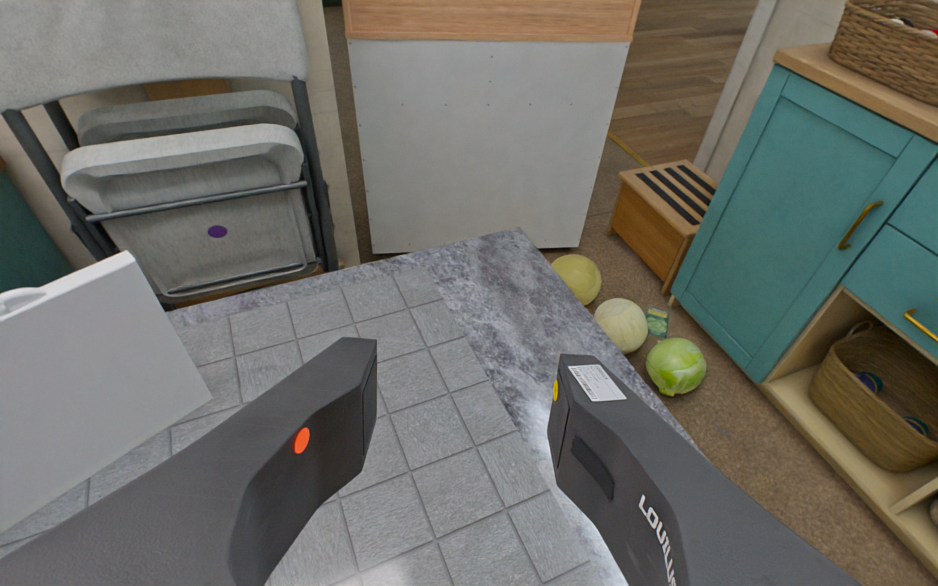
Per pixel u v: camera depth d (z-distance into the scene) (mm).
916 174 1024
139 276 517
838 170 1170
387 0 1315
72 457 567
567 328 803
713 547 78
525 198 1802
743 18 4410
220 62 804
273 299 816
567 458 116
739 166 1411
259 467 85
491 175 1719
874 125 1073
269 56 809
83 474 590
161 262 986
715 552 77
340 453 111
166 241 949
